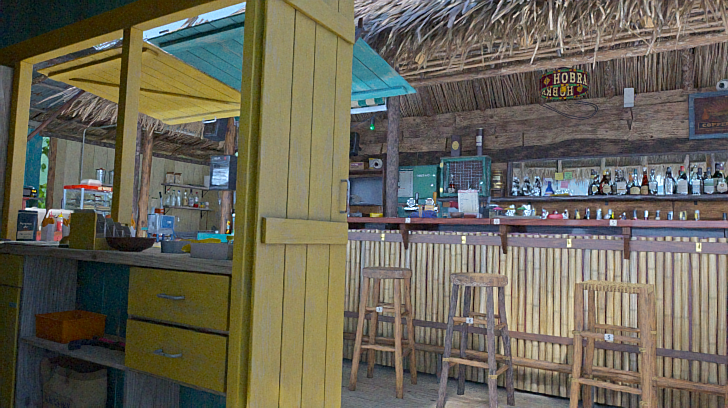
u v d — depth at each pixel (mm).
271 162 1522
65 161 6564
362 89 2760
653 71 4914
